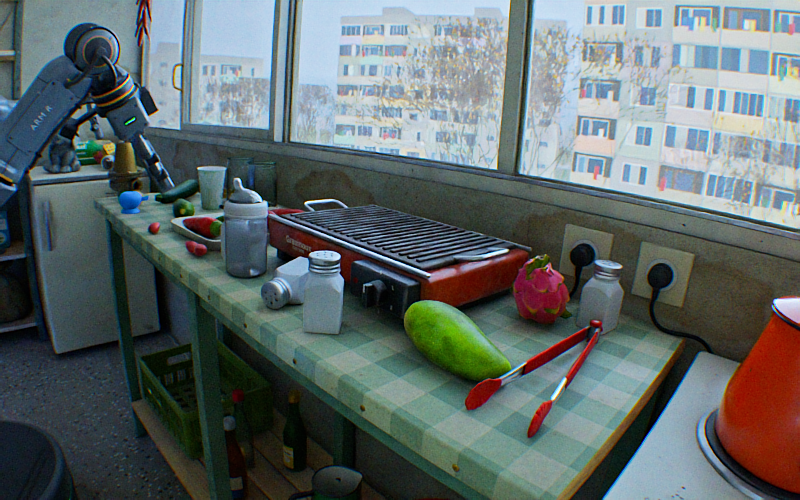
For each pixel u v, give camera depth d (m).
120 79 0.582
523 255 0.735
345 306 0.677
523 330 0.629
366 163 1.110
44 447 1.057
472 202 0.900
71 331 1.945
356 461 1.295
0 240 1.969
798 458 0.291
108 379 1.858
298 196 1.315
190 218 0.980
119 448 1.456
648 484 0.343
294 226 0.798
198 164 1.799
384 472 1.209
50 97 0.522
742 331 0.574
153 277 2.193
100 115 0.600
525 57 0.842
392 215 0.898
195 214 1.188
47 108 0.525
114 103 0.592
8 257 1.900
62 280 1.878
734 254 0.575
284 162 1.346
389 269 0.627
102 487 1.263
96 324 2.027
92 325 2.014
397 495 1.184
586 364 0.538
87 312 1.986
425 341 0.511
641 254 0.670
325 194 1.225
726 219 0.584
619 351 0.572
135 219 1.099
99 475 1.311
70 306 1.924
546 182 0.791
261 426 1.418
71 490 1.035
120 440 1.497
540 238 0.805
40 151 0.550
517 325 0.644
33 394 1.653
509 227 0.848
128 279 2.103
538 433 0.407
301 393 1.455
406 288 0.577
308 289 0.571
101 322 2.044
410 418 0.426
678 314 0.644
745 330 0.571
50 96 0.521
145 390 1.484
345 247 0.707
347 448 1.249
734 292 0.579
